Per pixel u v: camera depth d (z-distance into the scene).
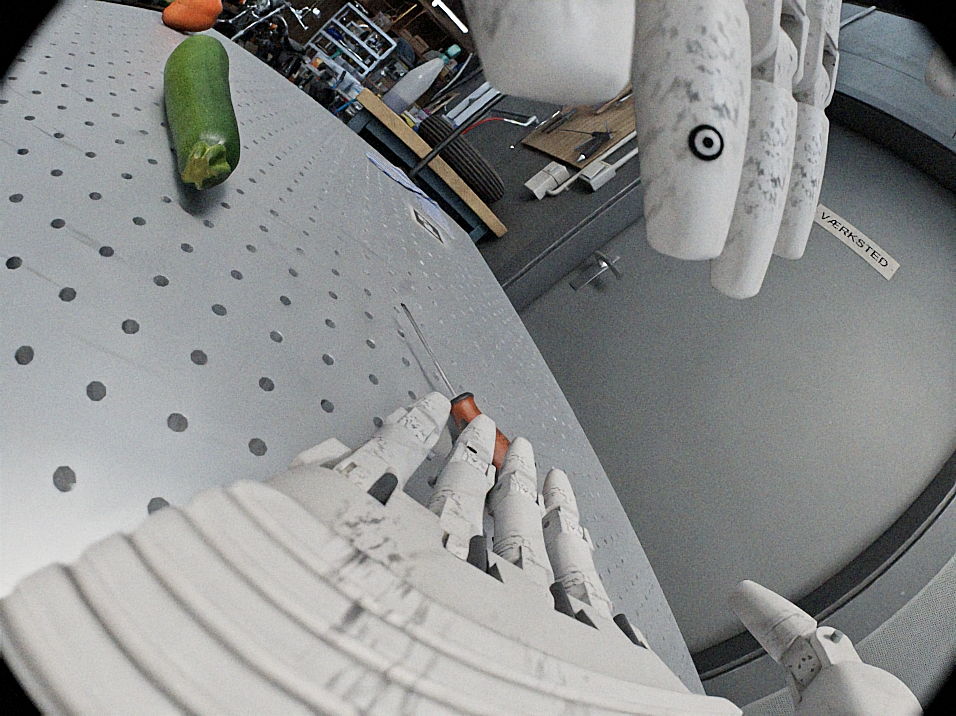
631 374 0.660
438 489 0.069
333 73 1.367
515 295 0.893
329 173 0.269
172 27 0.126
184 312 0.077
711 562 0.411
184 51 0.077
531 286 0.884
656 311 0.672
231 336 0.091
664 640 0.209
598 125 0.886
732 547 0.398
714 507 0.450
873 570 0.165
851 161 0.370
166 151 0.092
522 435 0.251
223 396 0.077
